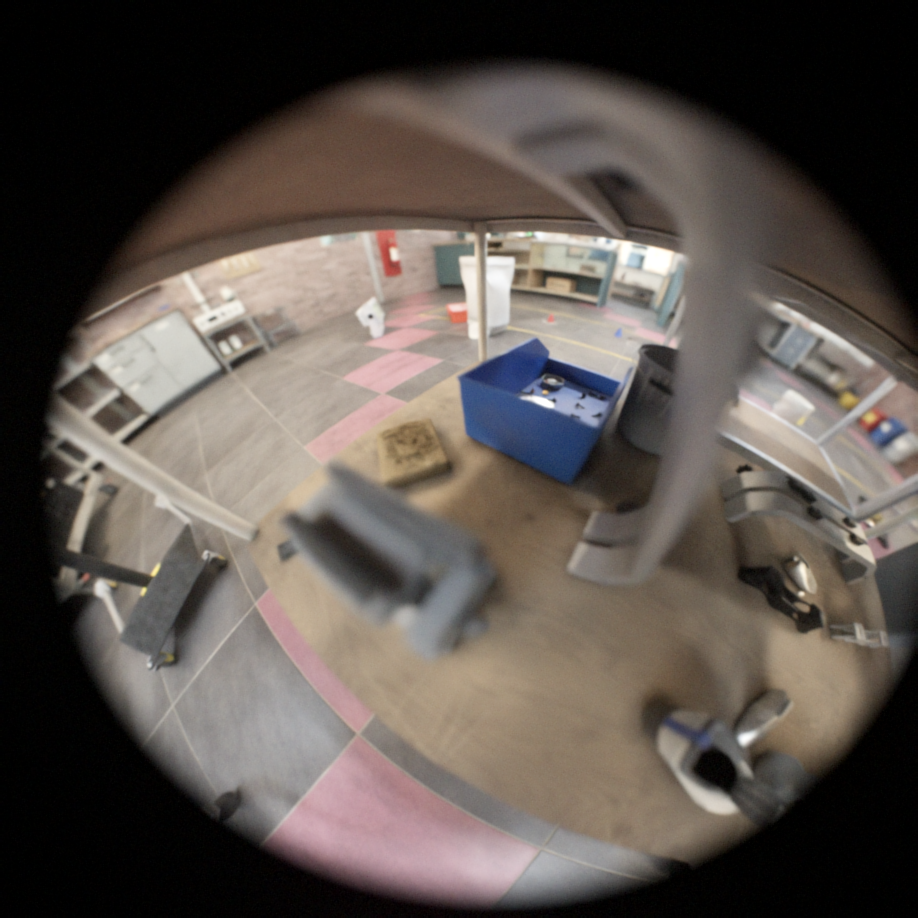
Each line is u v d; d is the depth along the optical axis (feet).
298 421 3.148
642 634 1.050
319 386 3.872
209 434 3.076
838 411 5.709
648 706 0.797
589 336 5.782
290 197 0.422
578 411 2.222
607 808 0.475
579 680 0.924
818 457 2.106
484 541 1.422
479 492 1.654
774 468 1.950
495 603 1.189
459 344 4.953
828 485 1.735
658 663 0.937
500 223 1.581
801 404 3.051
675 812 0.391
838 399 6.912
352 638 1.014
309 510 0.749
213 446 2.835
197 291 3.415
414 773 0.862
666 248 1.147
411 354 4.617
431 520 0.635
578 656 1.003
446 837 0.566
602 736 0.728
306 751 0.828
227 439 2.940
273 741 0.809
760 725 0.541
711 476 1.801
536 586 1.251
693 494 0.432
